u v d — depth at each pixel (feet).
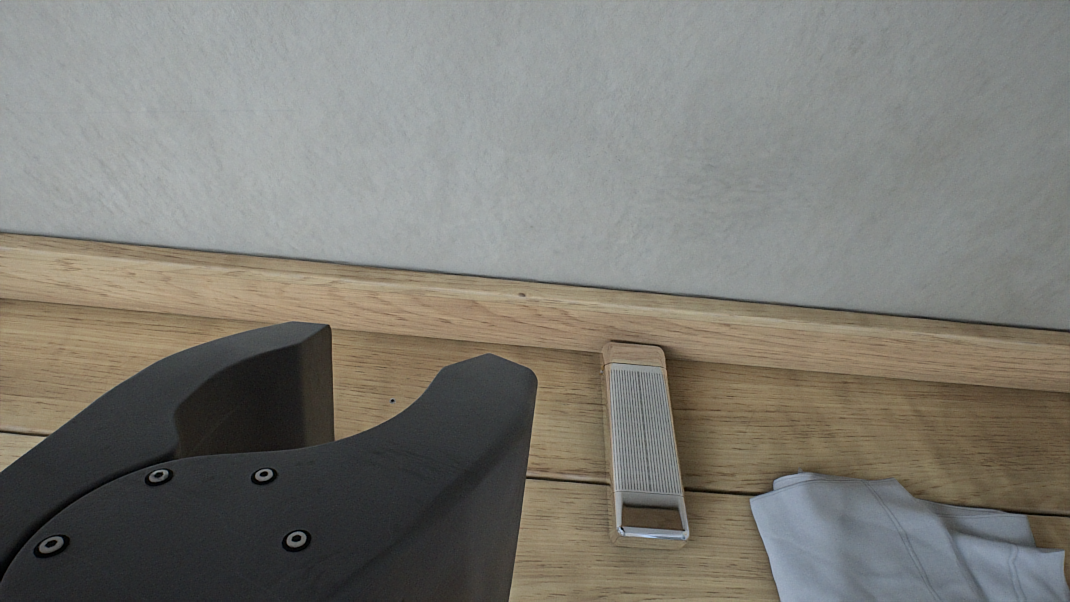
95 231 1.416
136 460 0.320
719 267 1.415
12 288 1.488
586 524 1.272
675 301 1.460
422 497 0.317
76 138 1.205
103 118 1.165
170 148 1.216
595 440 1.412
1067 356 1.509
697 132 1.132
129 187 1.303
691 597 1.189
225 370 0.426
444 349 1.553
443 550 0.326
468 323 1.513
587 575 1.200
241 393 0.449
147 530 0.275
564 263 1.429
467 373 0.485
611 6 0.958
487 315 1.483
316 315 1.516
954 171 1.171
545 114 1.117
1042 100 1.043
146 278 1.433
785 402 1.538
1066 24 0.939
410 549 0.293
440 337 1.565
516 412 0.426
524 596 1.162
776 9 0.948
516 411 0.428
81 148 1.224
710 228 1.320
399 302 1.459
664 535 1.194
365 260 1.452
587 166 1.206
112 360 1.435
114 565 0.255
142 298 1.495
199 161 1.239
